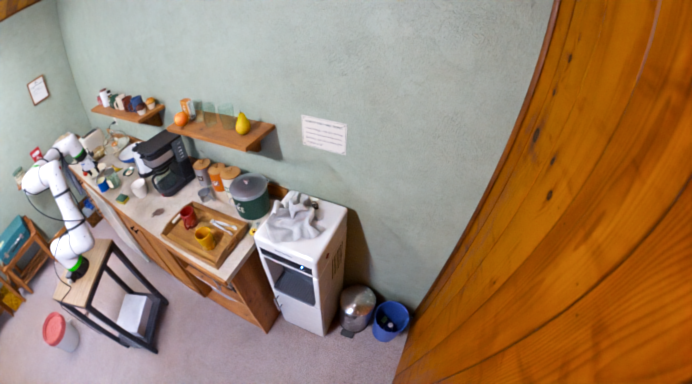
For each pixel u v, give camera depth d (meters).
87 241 0.937
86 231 0.937
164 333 1.587
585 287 0.260
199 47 1.005
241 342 1.648
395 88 0.848
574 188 0.360
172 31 0.984
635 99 0.203
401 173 1.070
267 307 1.605
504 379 0.365
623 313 0.169
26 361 0.889
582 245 0.299
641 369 0.108
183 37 0.992
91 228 2.203
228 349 1.595
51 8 1.031
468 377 0.519
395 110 0.902
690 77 0.090
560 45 0.461
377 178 1.138
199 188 1.487
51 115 1.613
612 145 0.261
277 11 0.792
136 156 1.434
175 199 1.406
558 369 0.241
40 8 0.895
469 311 0.729
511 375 0.350
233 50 0.964
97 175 1.494
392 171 1.083
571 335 0.249
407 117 0.902
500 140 0.808
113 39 1.150
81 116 2.024
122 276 1.867
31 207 1.577
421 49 0.726
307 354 1.637
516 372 0.340
